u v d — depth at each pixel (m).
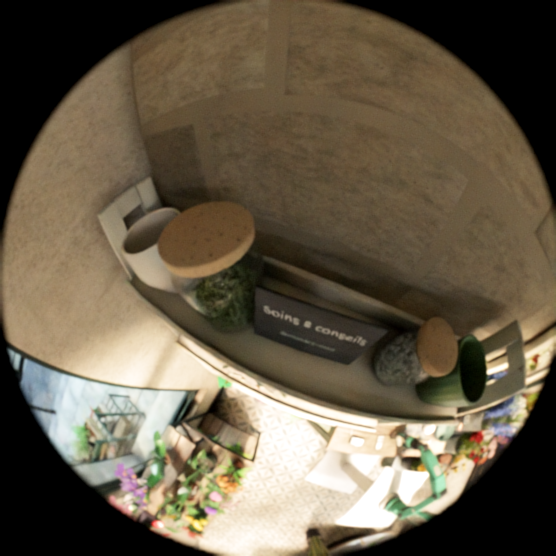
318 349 0.209
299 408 0.408
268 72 0.083
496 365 0.164
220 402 1.320
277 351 0.226
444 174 0.092
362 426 0.360
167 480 0.304
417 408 0.161
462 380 0.136
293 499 0.660
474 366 0.124
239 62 0.073
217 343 0.227
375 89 0.067
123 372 0.318
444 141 0.069
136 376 0.375
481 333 0.181
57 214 0.090
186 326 0.236
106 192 0.179
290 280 0.278
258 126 0.141
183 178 0.246
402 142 0.096
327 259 0.263
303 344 0.213
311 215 0.214
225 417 1.232
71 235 0.134
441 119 0.054
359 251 0.222
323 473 0.868
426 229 0.146
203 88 0.104
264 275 0.300
